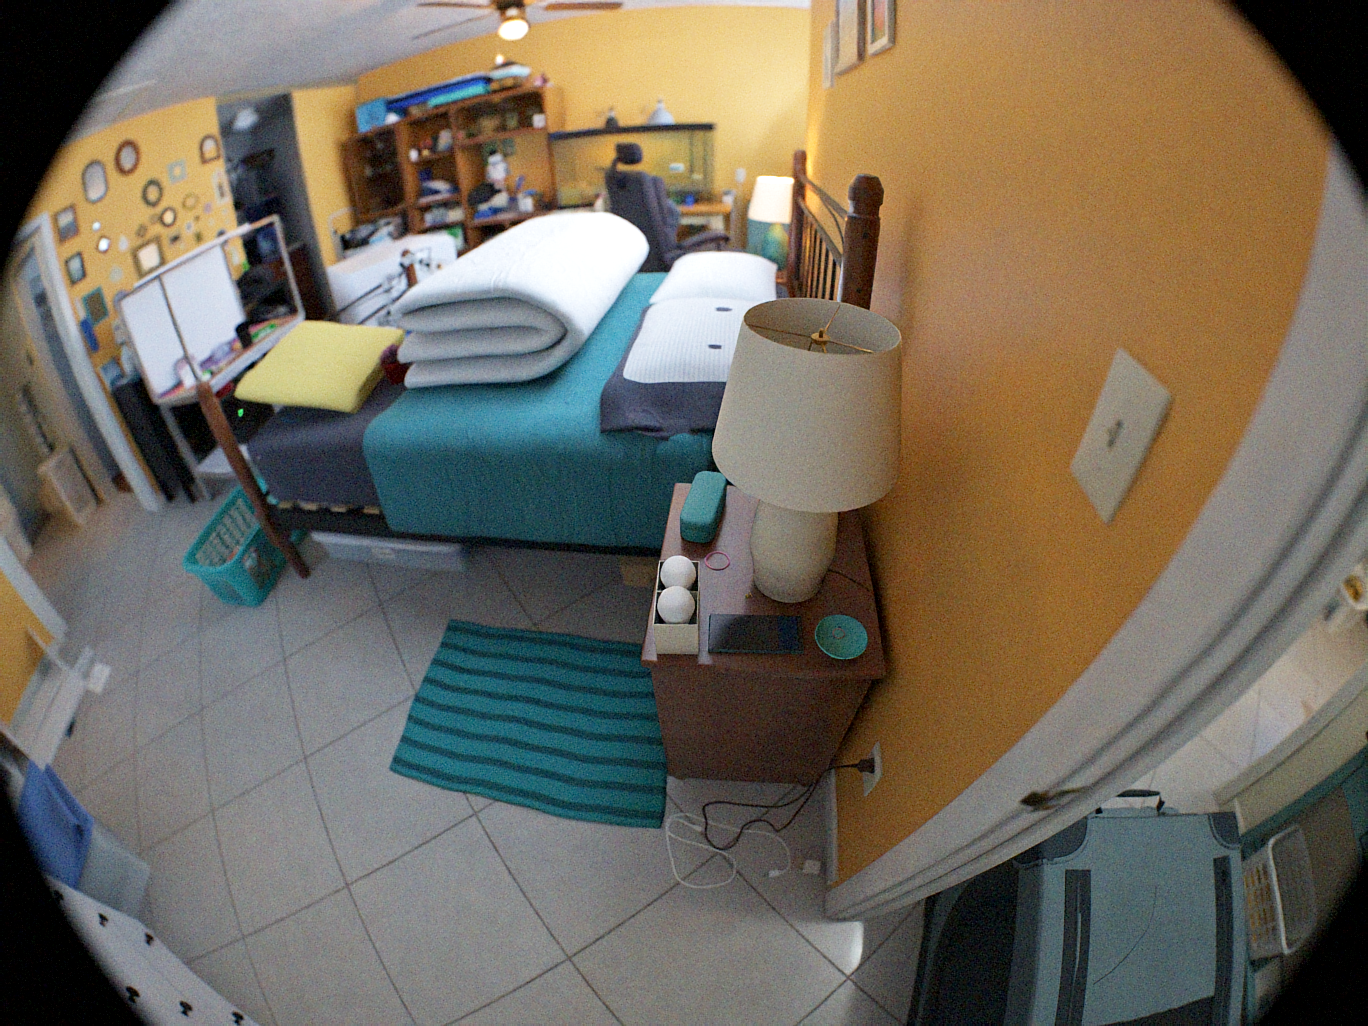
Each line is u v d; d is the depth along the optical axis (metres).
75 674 1.158
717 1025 0.783
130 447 1.825
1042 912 0.525
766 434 0.623
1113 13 0.166
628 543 1.362
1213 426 0.201
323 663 1.455
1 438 1.433
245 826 0.982
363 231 3.407
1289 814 0.517
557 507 1.317
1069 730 0.315
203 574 1.453
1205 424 0.208
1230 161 0.133
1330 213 0.072
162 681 1.283
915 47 0.587
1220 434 0.195
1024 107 0.345
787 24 2.752
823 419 0.586
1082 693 0.308
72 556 1.767
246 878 0.864
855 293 0.888
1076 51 0.232
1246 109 0.101
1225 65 0.098
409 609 1.649
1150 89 0.173
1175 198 0.193
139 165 1.256
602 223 1.760
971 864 0.500
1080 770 0.305
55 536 1.920
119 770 0.949
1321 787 0.444
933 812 0.573
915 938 0.903
